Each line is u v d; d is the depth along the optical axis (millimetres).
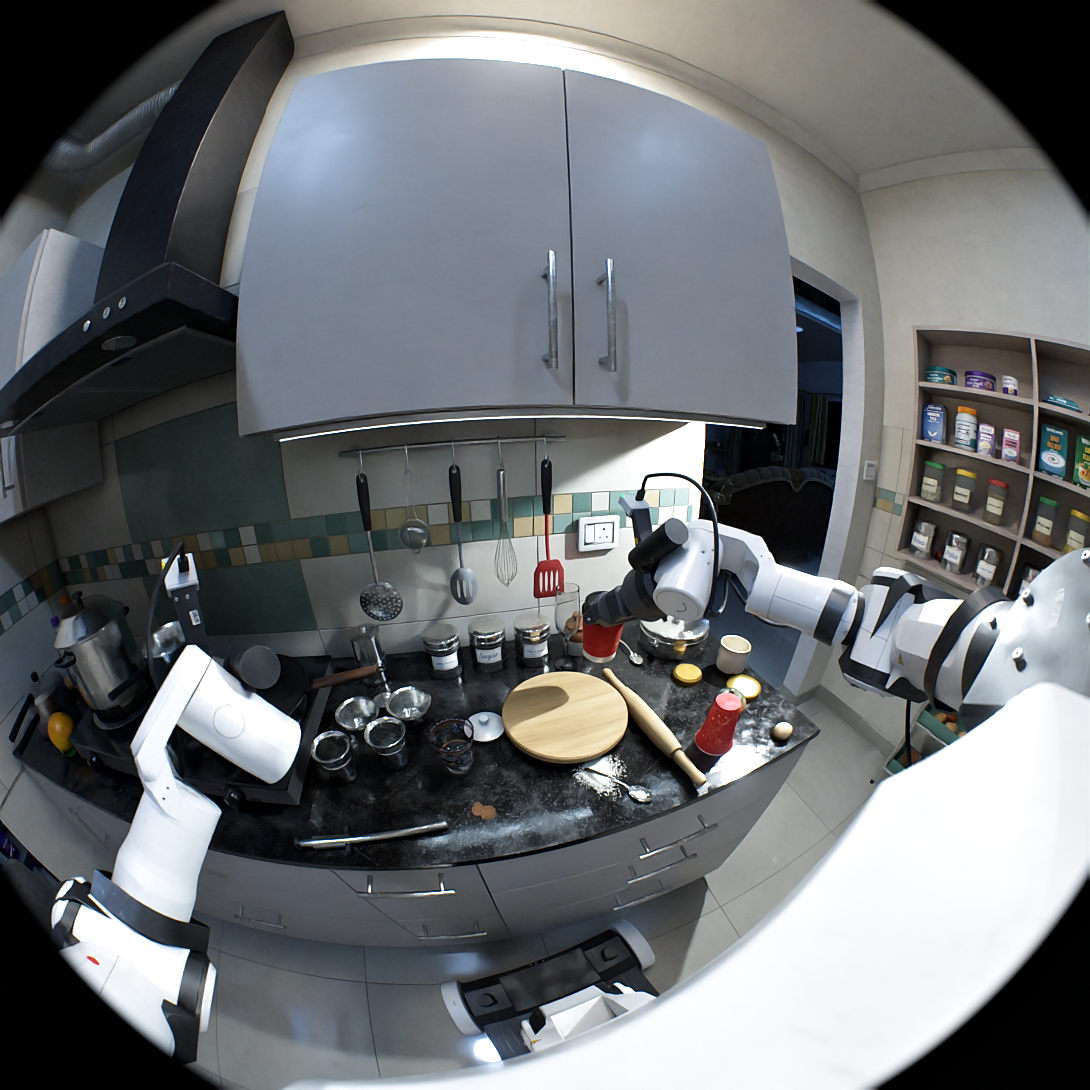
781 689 1712
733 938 608
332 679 552
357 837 394
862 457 1187
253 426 385
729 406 563
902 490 1130
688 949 612
